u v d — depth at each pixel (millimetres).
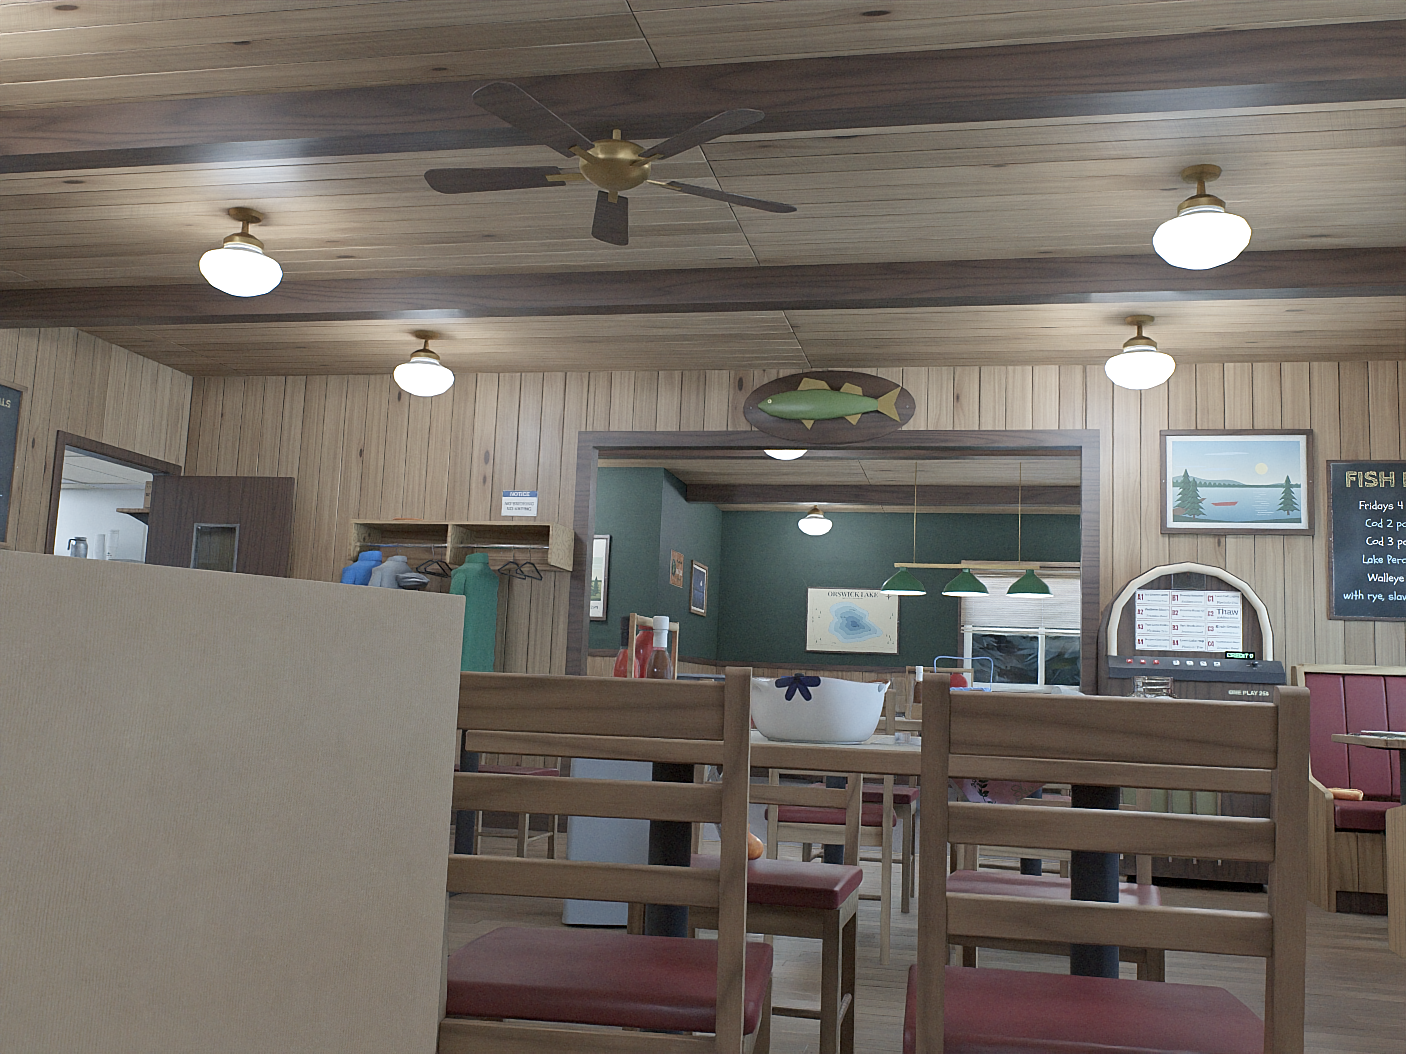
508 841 6731
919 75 3668
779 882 2524
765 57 3754
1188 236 4281
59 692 996
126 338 7254
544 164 4589
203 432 8074
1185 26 3487
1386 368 6661
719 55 3751
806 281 5533
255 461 7969
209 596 1088
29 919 971
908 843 5027
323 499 7836
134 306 6227
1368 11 3376
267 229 5379
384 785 1200
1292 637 6581
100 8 3628
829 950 2470
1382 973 4185
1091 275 5281
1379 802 5653
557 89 3903
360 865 1177
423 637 1241
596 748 1898
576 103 3883
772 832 4097
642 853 4441
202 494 7821
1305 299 5733
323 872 1150
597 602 10693
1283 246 5095
